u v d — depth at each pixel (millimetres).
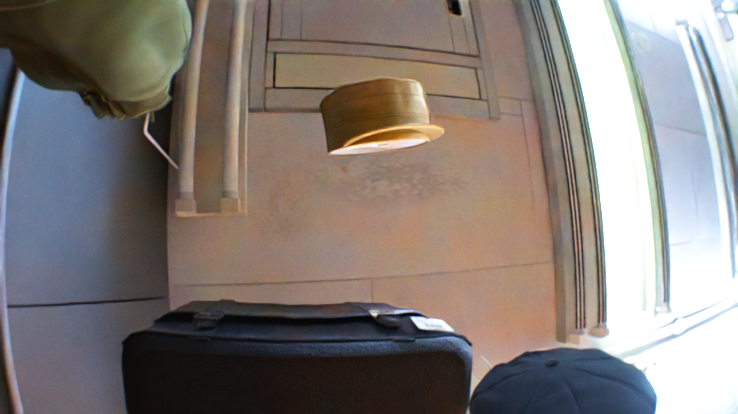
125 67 227
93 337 579
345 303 535
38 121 515
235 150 748
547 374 418
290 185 846
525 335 938
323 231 850
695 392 1117
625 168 1074
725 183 1238
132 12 195
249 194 823
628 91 1048
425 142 648
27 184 496
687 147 1233
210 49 796
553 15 1059
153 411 271
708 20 1505
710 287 1187
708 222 1221
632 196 1050
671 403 1069
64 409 490
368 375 313
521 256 960
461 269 915
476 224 939
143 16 205
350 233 864
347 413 305
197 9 758
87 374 551
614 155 1095
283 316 389
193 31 751
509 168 983
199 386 282
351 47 886
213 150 774
